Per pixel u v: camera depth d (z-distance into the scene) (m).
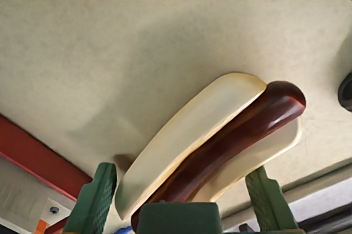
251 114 0.169
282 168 0.257
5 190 0.189
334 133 0.237
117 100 0.209
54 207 0.217
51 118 0.215
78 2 0.170
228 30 0.184
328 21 0.184
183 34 0.184
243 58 0.195
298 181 0.267
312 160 0.253
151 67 0.196
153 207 0.125
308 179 0.266
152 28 0.181
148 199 0.214
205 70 0.199
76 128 0.221
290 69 0.202
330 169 0.260
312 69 0.203
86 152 0.235
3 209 0.182
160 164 0.192
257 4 0.176
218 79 0.174
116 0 0.171
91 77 0.198
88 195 0.186
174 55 0.192
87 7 0.172
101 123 0.220
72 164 0.242
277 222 0.164
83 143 0.230
